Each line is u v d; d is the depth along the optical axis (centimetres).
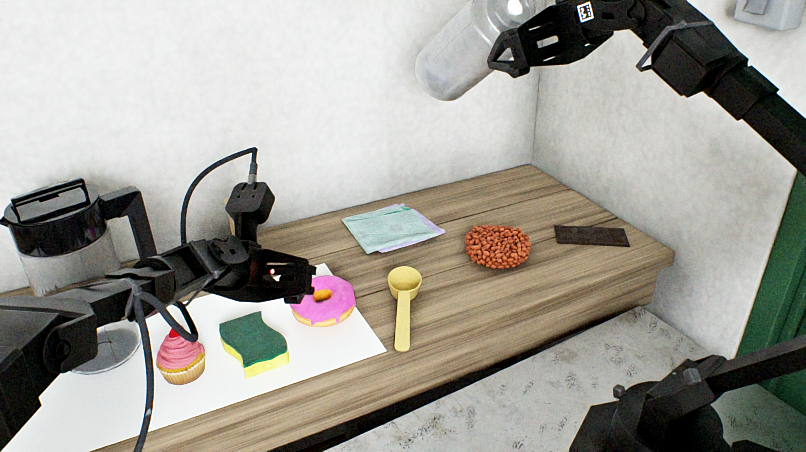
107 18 90.7
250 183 73.7
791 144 49.5
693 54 51.3
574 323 104.0
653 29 55.7
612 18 60.0
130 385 81.0
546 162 137.8
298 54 106.8
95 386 80.9
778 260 91.5
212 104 103.8
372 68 114.3
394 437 80.7
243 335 85.7
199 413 76.6
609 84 114.3
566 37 65.2
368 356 85.4
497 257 101.9
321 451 145.7
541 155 138.8
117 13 91.0
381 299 97.2
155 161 103.7
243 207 71.5
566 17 64.1
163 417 76.0
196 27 97.1
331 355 85.7
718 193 98.1
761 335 97.3
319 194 121.3
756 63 86.6
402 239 110.2
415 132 125.0
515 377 90.0
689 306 109.4
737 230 96.4
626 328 99.1
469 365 96.2
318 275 103.1
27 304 37.7
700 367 66.8
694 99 97.9
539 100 134.6
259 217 71.7
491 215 120.5
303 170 117.4
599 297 104.0
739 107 51.7
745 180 93.0
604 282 101.9
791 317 94.7
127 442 72.8
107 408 77.4
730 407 83.5
